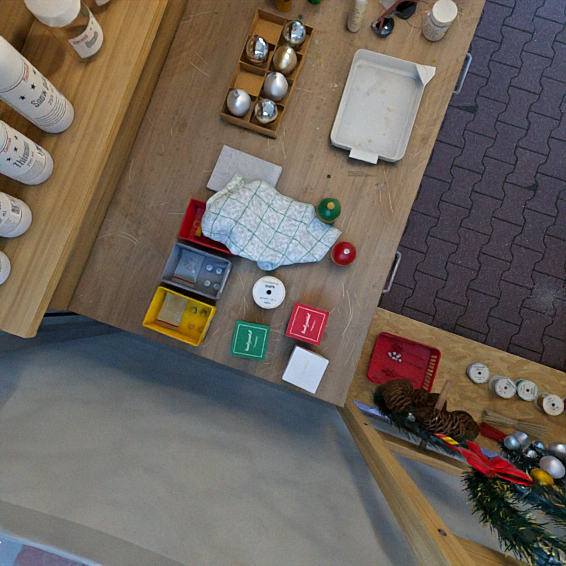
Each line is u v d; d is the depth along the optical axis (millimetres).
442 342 1384
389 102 861
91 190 513
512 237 1737
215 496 558
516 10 1809
